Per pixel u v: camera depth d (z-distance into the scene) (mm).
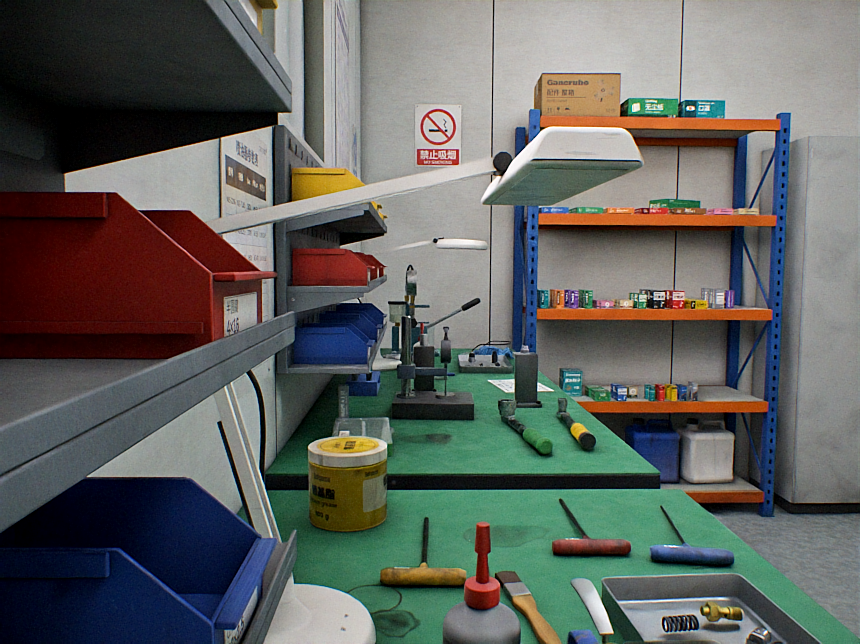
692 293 3629
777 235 3160
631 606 751
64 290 306
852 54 3552
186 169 805
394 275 3581
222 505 410
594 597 525
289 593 652
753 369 3654
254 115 473
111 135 471
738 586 766
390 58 3494
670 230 3592
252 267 408
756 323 3623
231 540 411
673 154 3569
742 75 3546
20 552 303
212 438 914
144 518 409
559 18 3500
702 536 949
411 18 3481
